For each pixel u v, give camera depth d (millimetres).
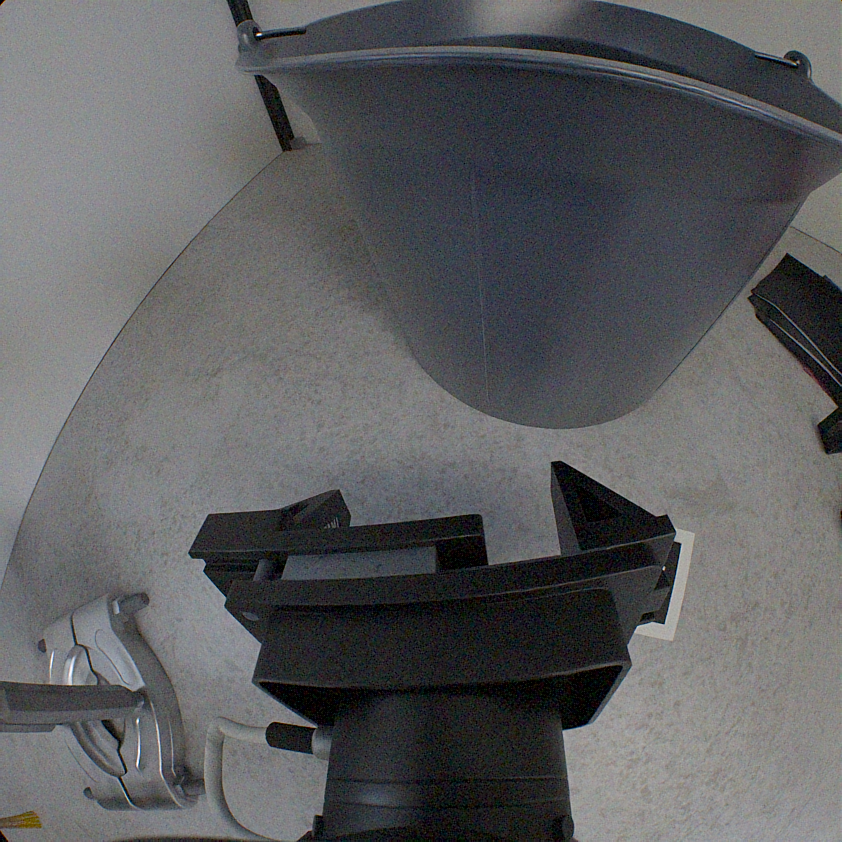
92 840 122
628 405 235
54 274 276
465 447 264
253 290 369
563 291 135
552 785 54
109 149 275
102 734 172
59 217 256
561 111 67
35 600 242
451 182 109
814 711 132
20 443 279
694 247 103
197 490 275
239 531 107
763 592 186
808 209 303
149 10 203
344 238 386
